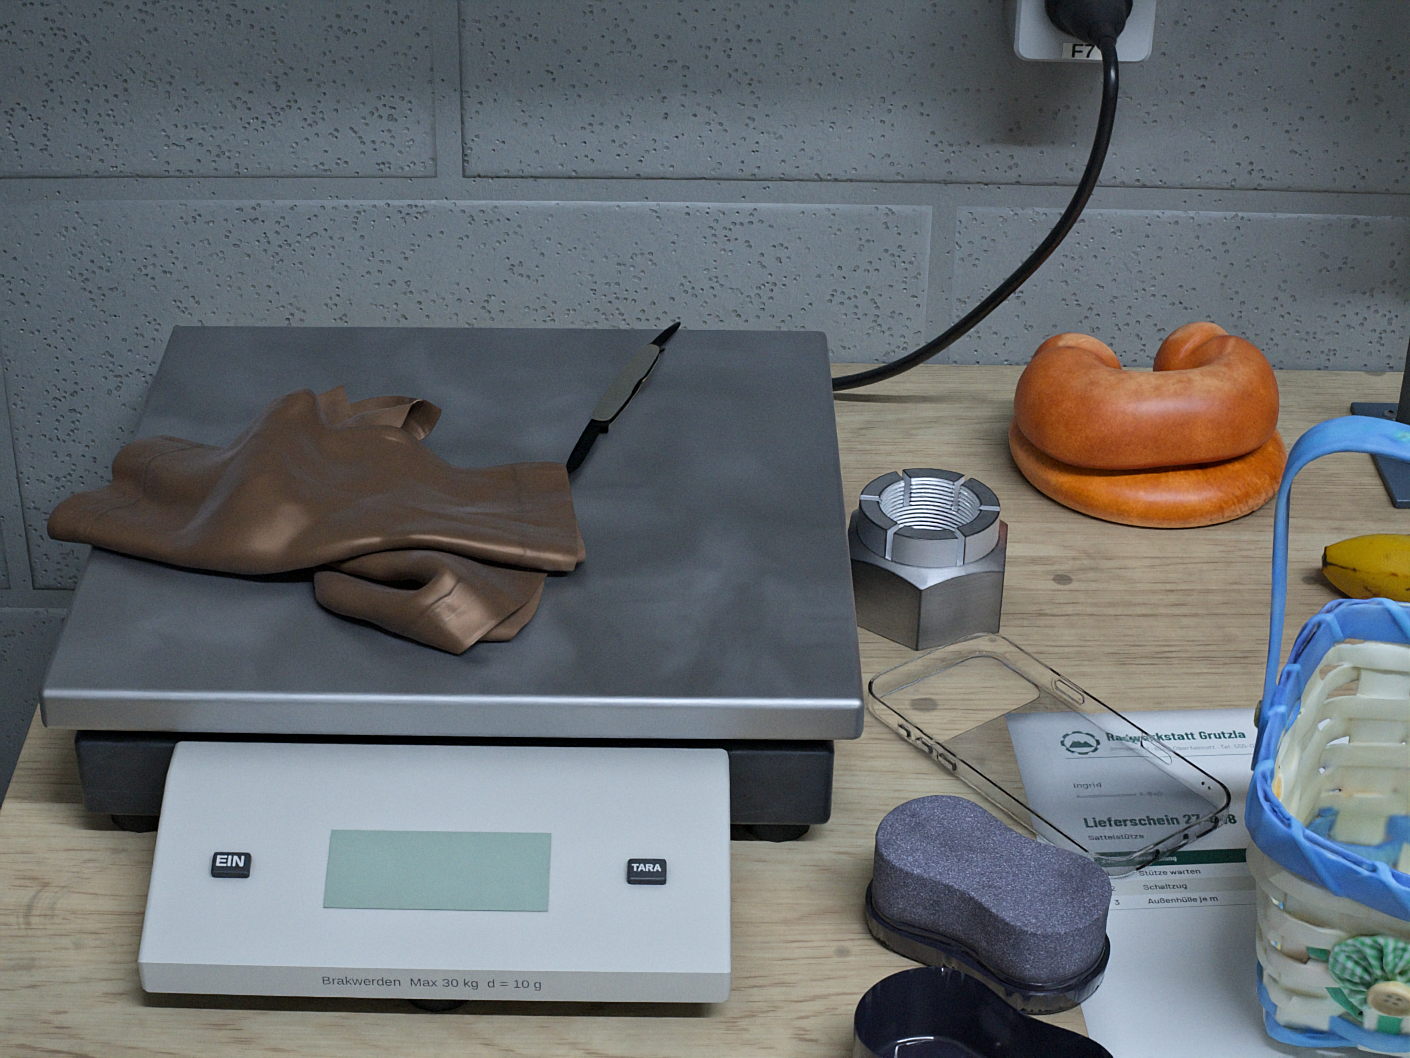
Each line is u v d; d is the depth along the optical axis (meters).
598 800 0.934
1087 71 1.255
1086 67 1.254
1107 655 1.105
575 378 1.155
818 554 1.030
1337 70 1.254
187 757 0.946
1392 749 0.935
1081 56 1.195
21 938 0.930
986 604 1.107
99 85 1.253
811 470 1.087
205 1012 0.899
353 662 0.958
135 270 1.307
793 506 1.062
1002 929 0.895
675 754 0.954
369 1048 0.885
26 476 1.370
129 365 1.336
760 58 1.251
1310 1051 0.889
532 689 0.945
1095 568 1.165
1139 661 1.101
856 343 1.333
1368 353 1.338
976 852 0.923
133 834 0.985
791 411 1.132
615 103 1.263
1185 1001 0.912
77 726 0.945
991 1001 0.871
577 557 1.011
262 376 1.153
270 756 0.948
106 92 1.255
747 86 1.258
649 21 1.240
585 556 1.013
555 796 0.935
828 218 1.296
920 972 0.880
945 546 1.089
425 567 0.974
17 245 1.299
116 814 0.975
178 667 0.953
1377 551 1.122
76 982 0.910
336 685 0.945
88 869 0.966
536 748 0.956
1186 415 1.174
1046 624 1.125
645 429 1.116
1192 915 0.954
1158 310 1.324
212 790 0.933
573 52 1.248
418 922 0.896
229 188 1.286
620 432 1.113
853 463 1.244
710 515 1.054
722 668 0.959
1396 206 1.295
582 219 1.295
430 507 1.028
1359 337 1.333
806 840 0.991
